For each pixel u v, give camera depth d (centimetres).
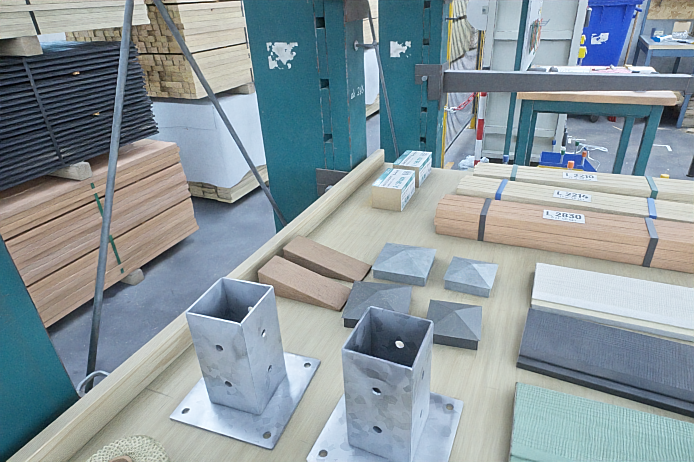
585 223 85.7
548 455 48.4
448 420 54.8
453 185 120.2
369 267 85.4
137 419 57.5
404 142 225.0
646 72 256.2
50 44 236.7
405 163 119.6
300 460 51.4
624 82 177.8
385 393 45.6
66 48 209.9
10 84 187.0
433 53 199.8
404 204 109.3
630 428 50.6
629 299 70.8
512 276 81.7
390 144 228.7
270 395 58.6
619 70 244.6
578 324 66.2
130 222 241.5
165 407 59.0
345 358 45.7
